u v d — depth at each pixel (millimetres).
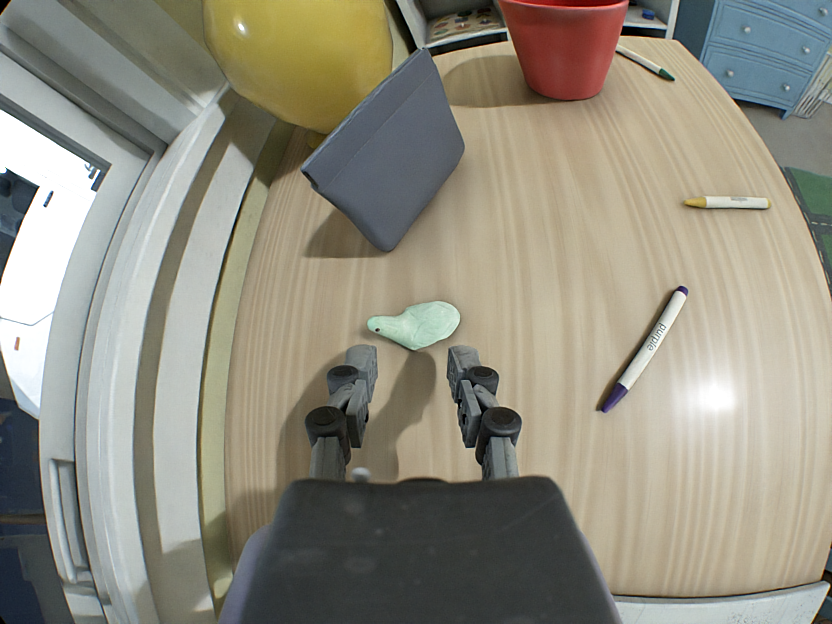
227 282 273
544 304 165
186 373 208
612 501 121
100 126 150
